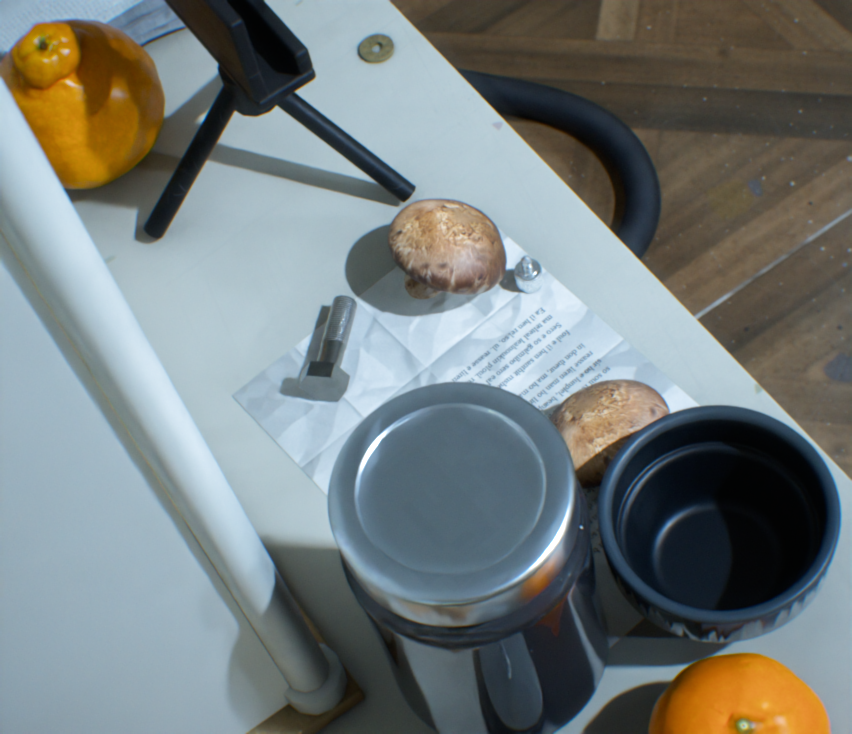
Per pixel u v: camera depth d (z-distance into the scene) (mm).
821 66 1658
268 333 720
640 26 1711
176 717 586
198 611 543
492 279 693
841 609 630
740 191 1603
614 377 687
